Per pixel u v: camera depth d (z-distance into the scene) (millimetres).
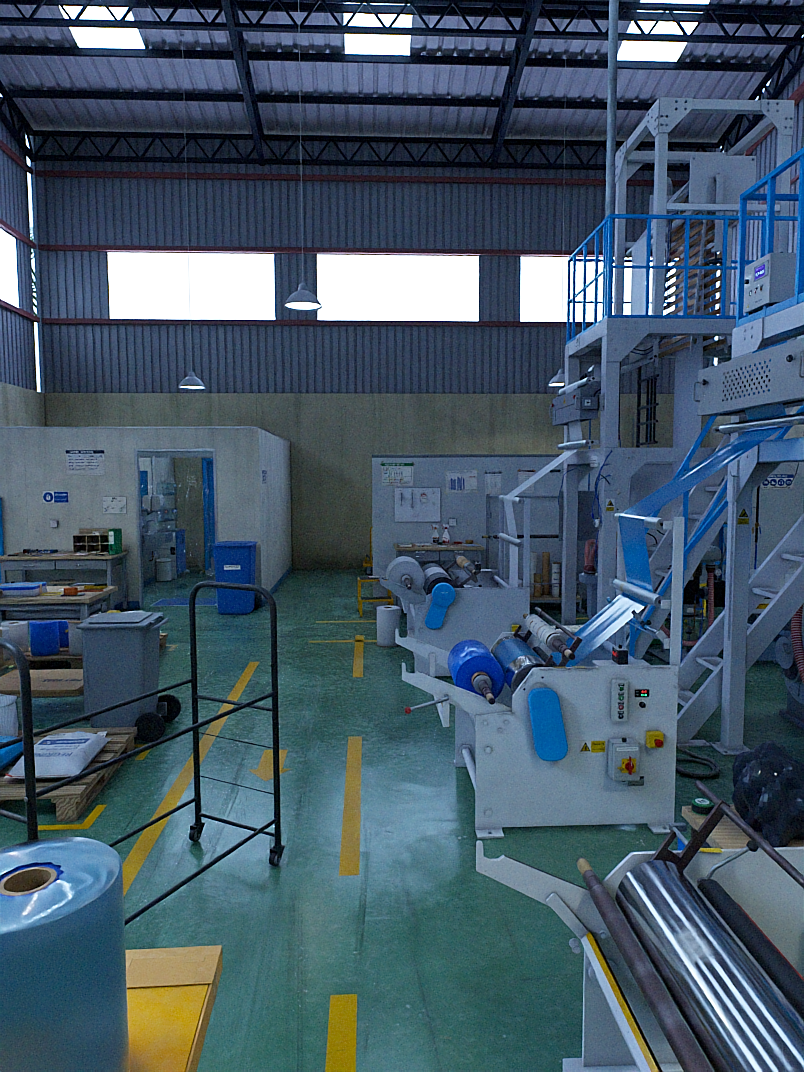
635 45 11331
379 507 9524
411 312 13593
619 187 7080
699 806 2425
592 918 2024
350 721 5219
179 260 13315
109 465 9586
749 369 3798
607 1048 2072
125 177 13099
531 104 12454
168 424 13438
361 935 2784
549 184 13530
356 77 11920
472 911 2935
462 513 9583
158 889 3101
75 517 9621
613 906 1877
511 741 3561
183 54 11268
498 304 13686
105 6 10079
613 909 1863
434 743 4782
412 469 9503
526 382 13812
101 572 9697
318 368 13603
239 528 9737
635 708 3576
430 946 2717
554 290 13687
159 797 3992
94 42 11128
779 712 5316
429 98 12365
